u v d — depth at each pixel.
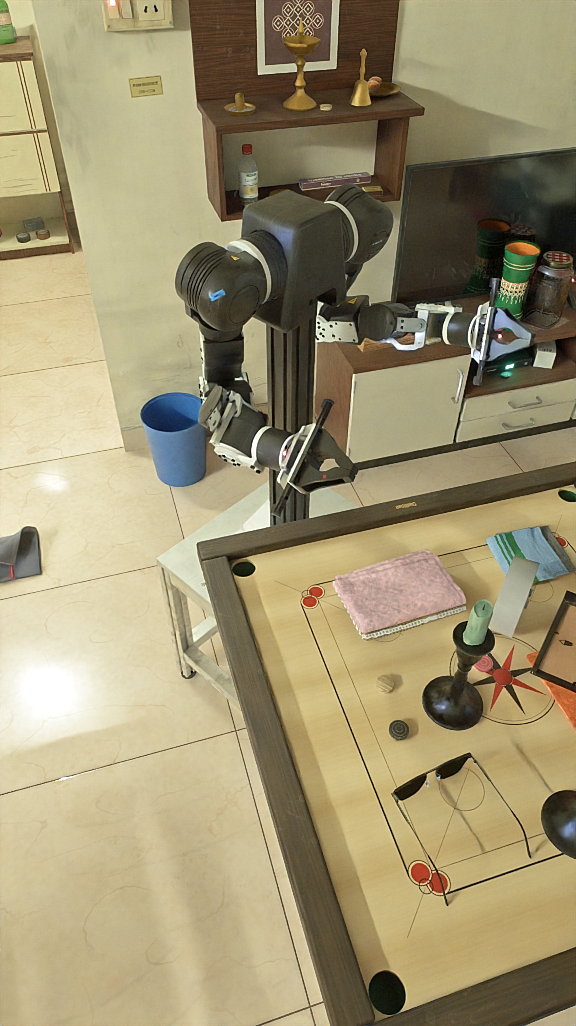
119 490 2.422
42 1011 1.367
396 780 1.014
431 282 2.207
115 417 2.715
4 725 1.796
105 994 1.387
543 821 0.967
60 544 2.242
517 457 2.548
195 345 2.360
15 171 3.365
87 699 1.849
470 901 0.901
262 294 1.018
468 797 0.996
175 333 2.308
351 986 0.819
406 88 1.991
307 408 1.304
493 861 0.935
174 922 1.477
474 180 2.013
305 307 1.140
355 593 1.225
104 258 2.073
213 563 1.282
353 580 1.245
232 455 0.984
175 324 2.285
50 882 1.532
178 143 1.917
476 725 1.075
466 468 2.505
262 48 1.809
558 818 0.961
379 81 1.891
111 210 1.986
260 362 2.482
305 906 0.879
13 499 2.389
